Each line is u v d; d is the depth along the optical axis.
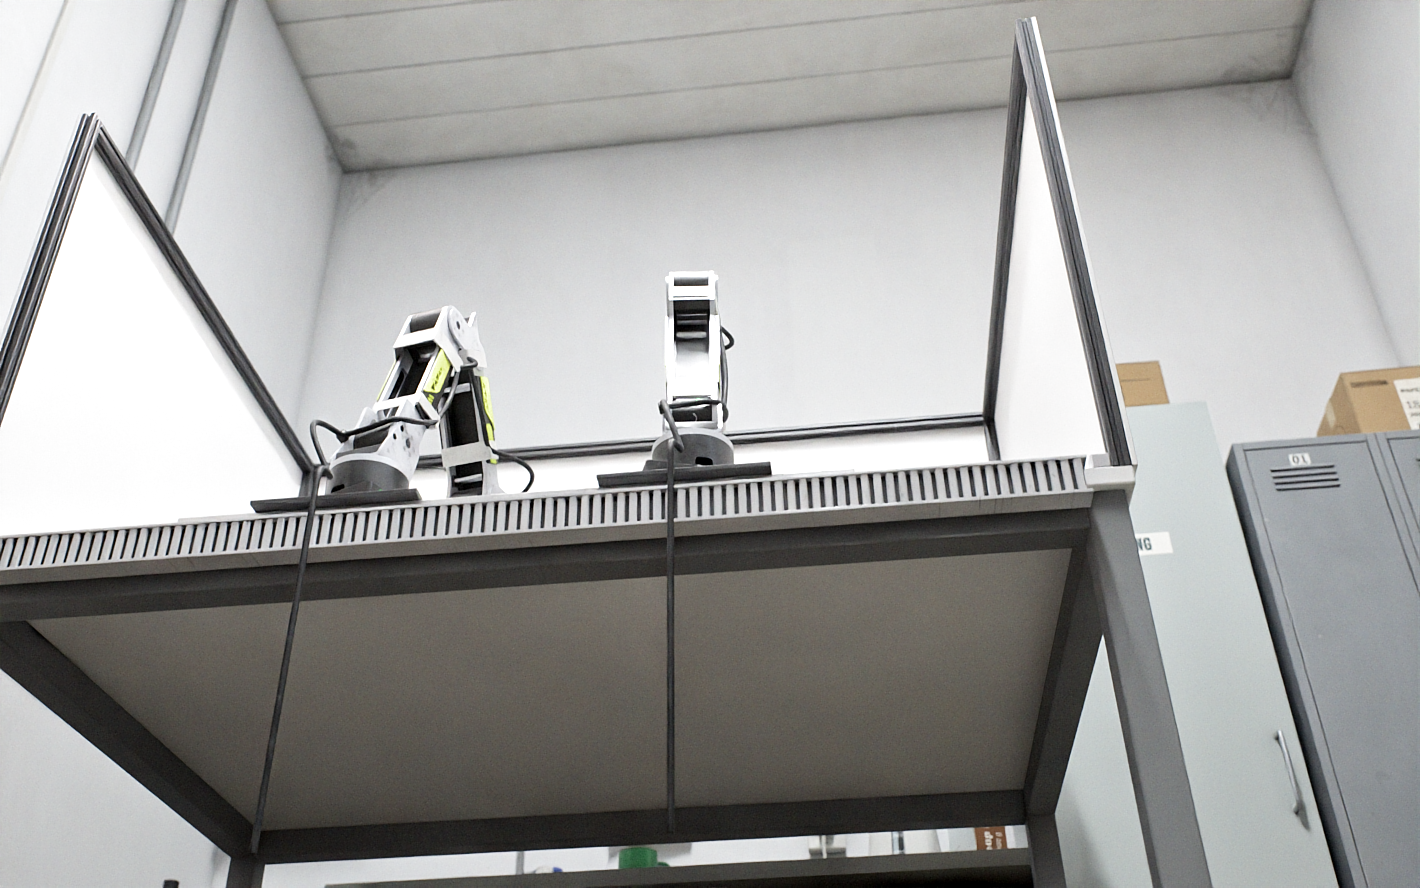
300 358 4.027
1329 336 3.707
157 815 2.998
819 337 3.912
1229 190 4.036
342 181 4.507
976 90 4.280
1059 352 1.790
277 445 2.520
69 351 1.843
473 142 4.426
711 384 1.651
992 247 4.022
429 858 3.193
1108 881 2.505
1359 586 2.799
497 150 4.456
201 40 3.529
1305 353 3.686
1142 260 3.929
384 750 1.942
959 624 1.653
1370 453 2.973
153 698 1.791
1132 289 3.875
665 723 1.879
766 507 1.400
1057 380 1.822
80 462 1.849
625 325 4.021
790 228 4.158
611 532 1.418
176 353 2.150
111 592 1.481
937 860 2.444
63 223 1.819
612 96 4.283
